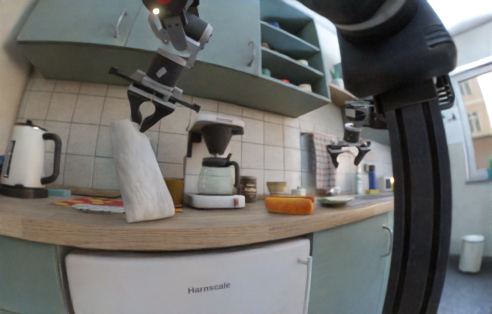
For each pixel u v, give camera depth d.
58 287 0.197
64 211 0.288
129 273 0.266
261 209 0.623
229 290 0.343
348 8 0.105
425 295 0.114
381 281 0.629
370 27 0.131
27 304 0.152
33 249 0.189
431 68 0.109
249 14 0.857
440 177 0.123
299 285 0.423
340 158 1.499
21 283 0.159
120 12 0.558
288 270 0.414
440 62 0.100
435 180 0.133
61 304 0.190
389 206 0.648
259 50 0.842
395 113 0.171
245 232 0.353
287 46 1.084
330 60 1.701
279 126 1.238
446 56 0.093
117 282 0.253
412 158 0.148
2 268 0.143
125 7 0.568
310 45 1.061
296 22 1.200
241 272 0.361
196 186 0.737
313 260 0.454
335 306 0.478
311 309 0.432
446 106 0.164
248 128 1.128
